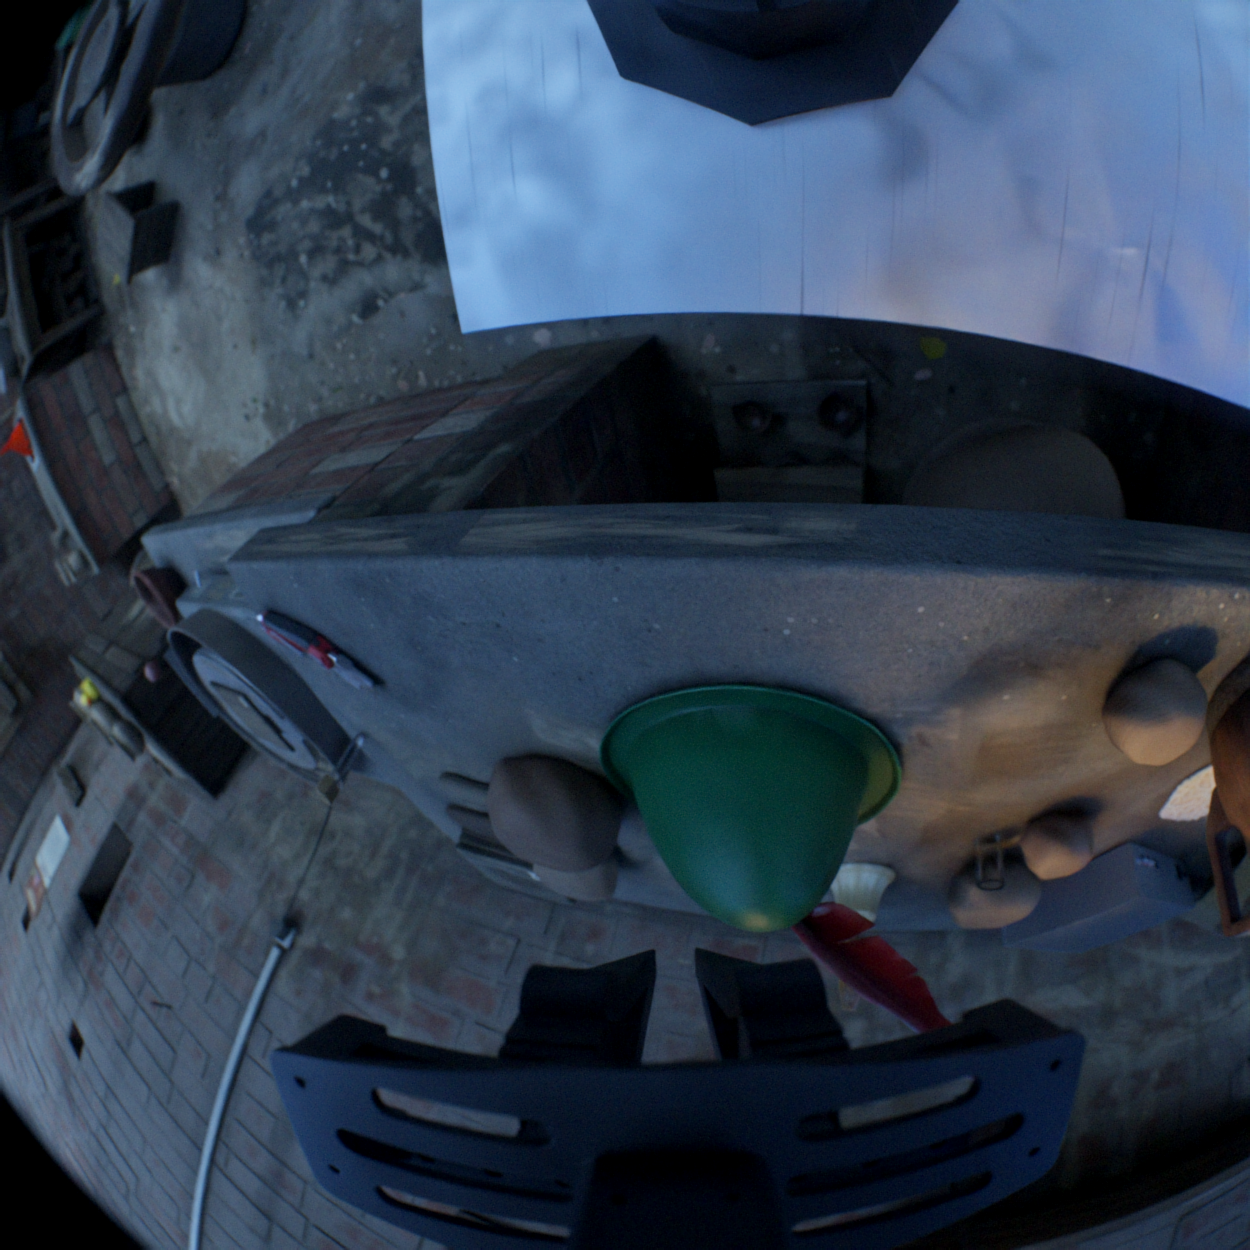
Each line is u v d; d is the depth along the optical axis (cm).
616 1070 5.4
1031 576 24.5
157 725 81.1
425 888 81.8
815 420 97.3
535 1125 6.0
